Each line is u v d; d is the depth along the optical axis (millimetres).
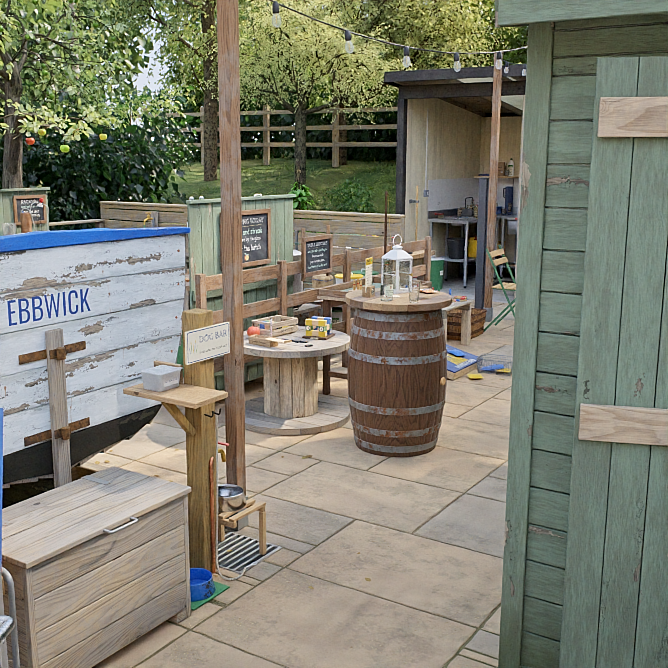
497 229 12296
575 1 2158
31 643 2681
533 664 2728
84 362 3502
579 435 2287
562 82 2383
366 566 3739
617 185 2165
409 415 4995
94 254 3485
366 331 4991
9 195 8835
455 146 12194
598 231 2196
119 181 13473
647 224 2167
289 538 4020
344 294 6135
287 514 4274
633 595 2358
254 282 6287
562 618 2416
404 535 4045
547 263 2489
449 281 12235
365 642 3154
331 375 6358
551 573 2643
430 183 11658
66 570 2770
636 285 2201
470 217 12020
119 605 2991
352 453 5154
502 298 10794
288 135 20873
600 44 2313
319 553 3860
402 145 10901
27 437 3299
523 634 2729
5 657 1449
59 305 3363
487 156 12884
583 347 2260
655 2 2059
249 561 3780
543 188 2448
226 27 3645
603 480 2315
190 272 5725
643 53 2261
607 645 2402
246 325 6290
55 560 2727
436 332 5005
